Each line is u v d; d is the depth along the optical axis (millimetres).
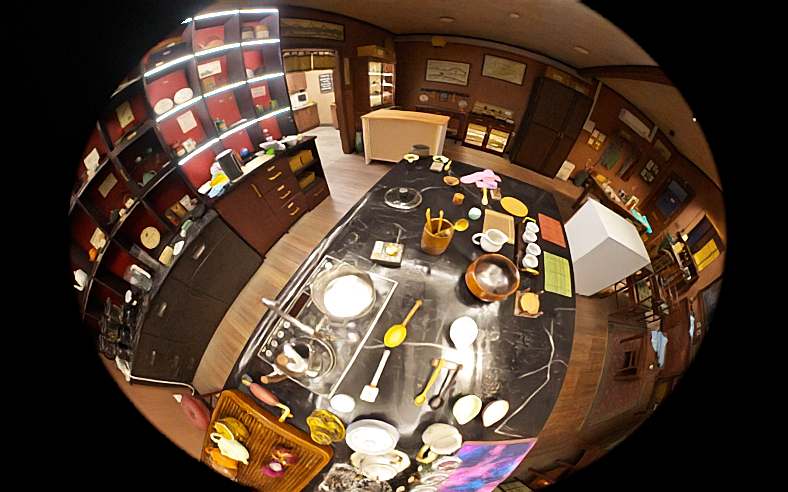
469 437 191
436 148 2039
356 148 2764
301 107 3254
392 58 2098
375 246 572
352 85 1887
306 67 1112
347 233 645
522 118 2409
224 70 438
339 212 1870
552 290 490
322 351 333
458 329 428
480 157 2940
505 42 1112
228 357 796
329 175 2364
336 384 314
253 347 351
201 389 444
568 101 1342
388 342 404
